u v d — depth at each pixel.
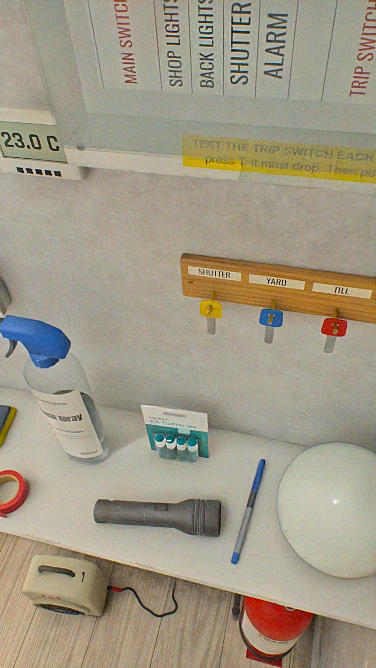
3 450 0.731
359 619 0.568
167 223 0.459
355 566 0.509
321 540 0.511
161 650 1.364
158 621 1.409
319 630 1.292
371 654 0.790
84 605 1.306
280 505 0.559
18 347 0.700
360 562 0.505
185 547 0.629
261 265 0.463
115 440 0.732
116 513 0.633
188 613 1.418
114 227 0.479
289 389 0.615
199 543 0.631
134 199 0.447
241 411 0.683
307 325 0.518
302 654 1.341
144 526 0.649
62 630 1.407
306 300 0.474
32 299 0.603
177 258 0.490
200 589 1.457
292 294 0.472
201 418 0.621
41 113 0.386
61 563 1.311
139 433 0.737
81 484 0.690
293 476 0.554
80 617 1.426
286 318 0.517
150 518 0.625
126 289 0.545
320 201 0.402
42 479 0.698
